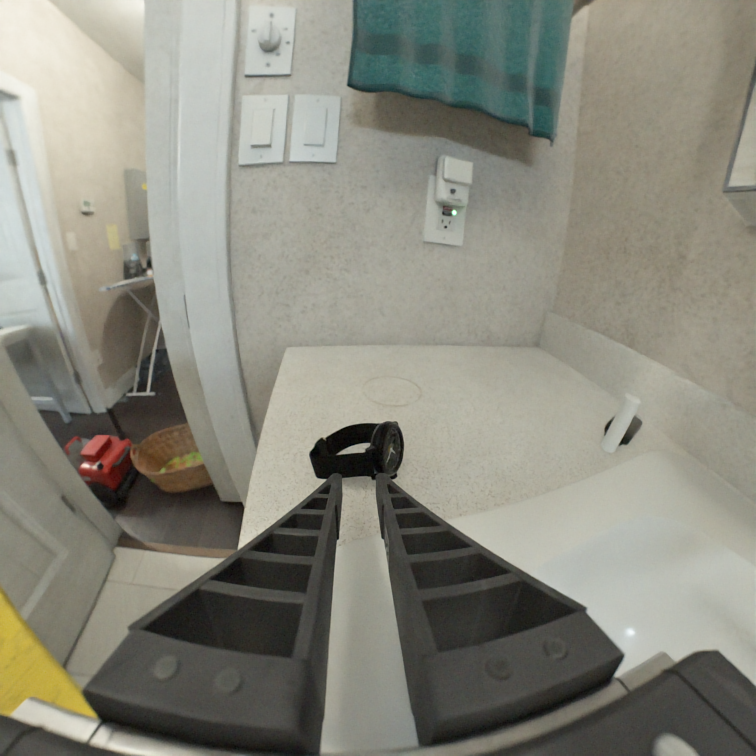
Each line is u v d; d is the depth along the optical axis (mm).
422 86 233
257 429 519
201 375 429
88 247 1149
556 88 241
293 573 63
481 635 53
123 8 569
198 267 347
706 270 205
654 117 208
